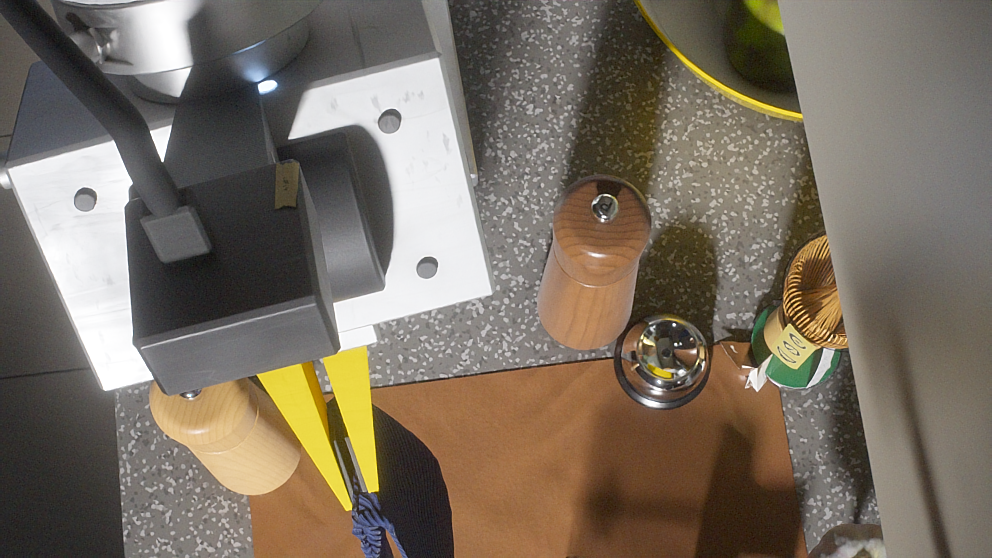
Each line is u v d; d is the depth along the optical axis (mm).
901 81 236
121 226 378
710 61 838
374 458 467
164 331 294
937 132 222
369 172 381
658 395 784
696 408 804
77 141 364
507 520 787
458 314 822
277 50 370
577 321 761
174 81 364
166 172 283
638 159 848
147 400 809
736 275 827
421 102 372
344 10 397
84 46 345
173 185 287
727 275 827
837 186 284
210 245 302
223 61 362
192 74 362
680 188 843
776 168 846
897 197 246
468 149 832
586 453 797
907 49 231
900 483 264
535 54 869
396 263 399
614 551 781
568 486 792
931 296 234
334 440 463
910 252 243
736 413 803
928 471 246
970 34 202
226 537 787
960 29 206
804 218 837
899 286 251
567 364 812
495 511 789
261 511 790
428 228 394
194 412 638
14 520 1693
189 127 352
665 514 787
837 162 282
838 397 805
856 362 286
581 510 788
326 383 811
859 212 271
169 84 365
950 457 233
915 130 232
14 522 1692
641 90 861
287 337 303
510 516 788
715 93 860
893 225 251
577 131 854
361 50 374
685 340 787
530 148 851
